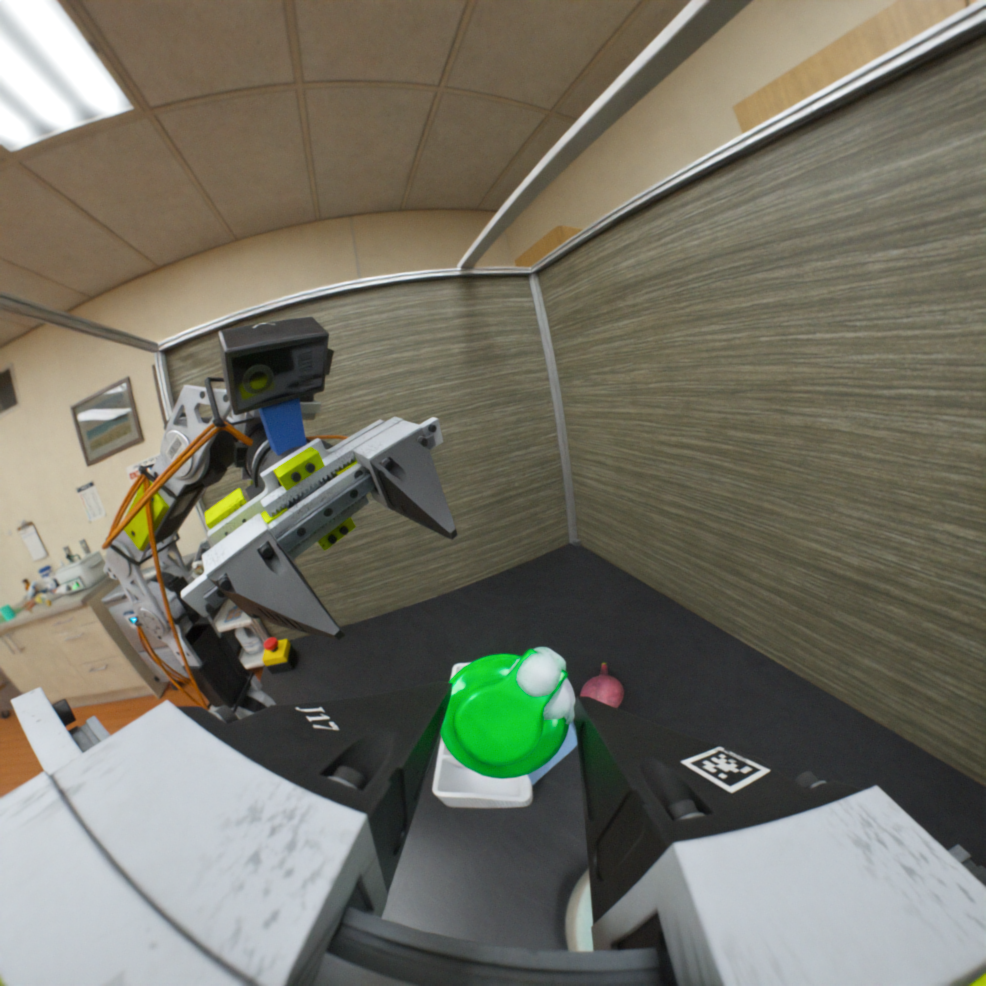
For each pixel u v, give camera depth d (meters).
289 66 0.409
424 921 0.141
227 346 0.121
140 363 1.213
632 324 0.522
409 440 0.185
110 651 0.953
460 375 0.741
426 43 0.459
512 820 0.263
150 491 0.144
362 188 1.294
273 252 1.427
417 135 0.959
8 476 0.784
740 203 0.232
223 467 0.226
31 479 0.896
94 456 1.149
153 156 0.466
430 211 1.738
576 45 0.481
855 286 0.157
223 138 0.574
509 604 0.753
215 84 0.353
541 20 0.389
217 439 0.215
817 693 0.255
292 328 0.153
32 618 0.657
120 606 1.004
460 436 0.774
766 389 0.320
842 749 0.166
